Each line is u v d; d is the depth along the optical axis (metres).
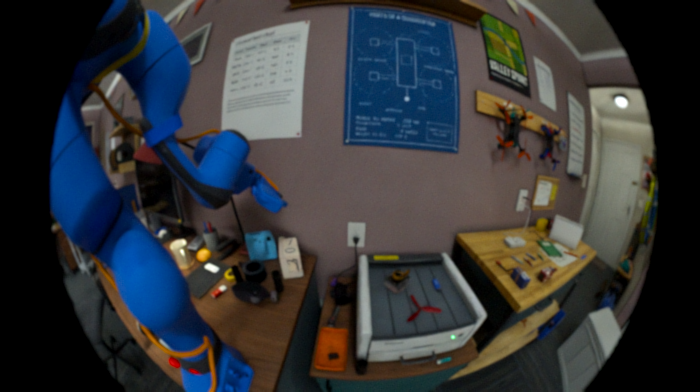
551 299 0.276
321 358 0.369
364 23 0.494
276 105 0.592
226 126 0.613
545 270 0.304
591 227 1.022
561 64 0.387
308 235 0.732
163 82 0.113
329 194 0.681
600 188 0.854
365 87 0.572
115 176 0.712
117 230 0.078
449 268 0.540
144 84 0.087
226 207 0.714
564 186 0.625
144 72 0.076
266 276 0.568
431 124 0.595
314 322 0.667
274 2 0.448
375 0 0.445
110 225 0.064
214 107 0.589
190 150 0.642
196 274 0.461
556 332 0.396
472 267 0.569
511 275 0.370
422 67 0.538
